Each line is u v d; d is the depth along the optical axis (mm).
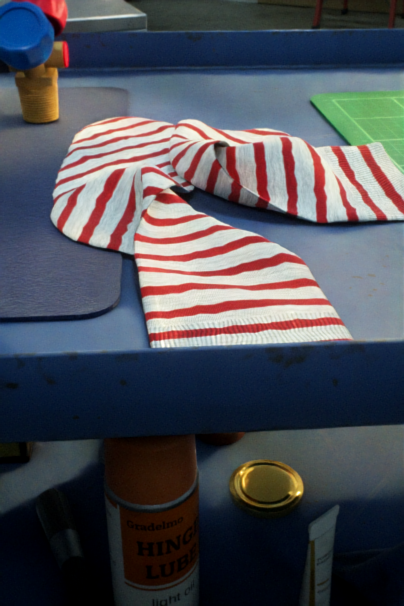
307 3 5536
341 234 424
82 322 346
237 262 384
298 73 712
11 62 511
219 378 275
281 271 376
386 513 704
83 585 604
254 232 425
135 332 339
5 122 578
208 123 587
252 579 641
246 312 347
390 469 753
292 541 675
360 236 422
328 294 368
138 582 547
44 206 447
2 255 395
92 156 506
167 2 5708
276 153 453
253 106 624
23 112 576
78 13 863
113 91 650
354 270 388
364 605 619
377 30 718
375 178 474
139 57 714
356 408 287
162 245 400
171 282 364
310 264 394
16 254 396
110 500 521
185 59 719
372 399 286
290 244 413
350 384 281
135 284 375
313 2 5517
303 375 277
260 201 436
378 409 288
